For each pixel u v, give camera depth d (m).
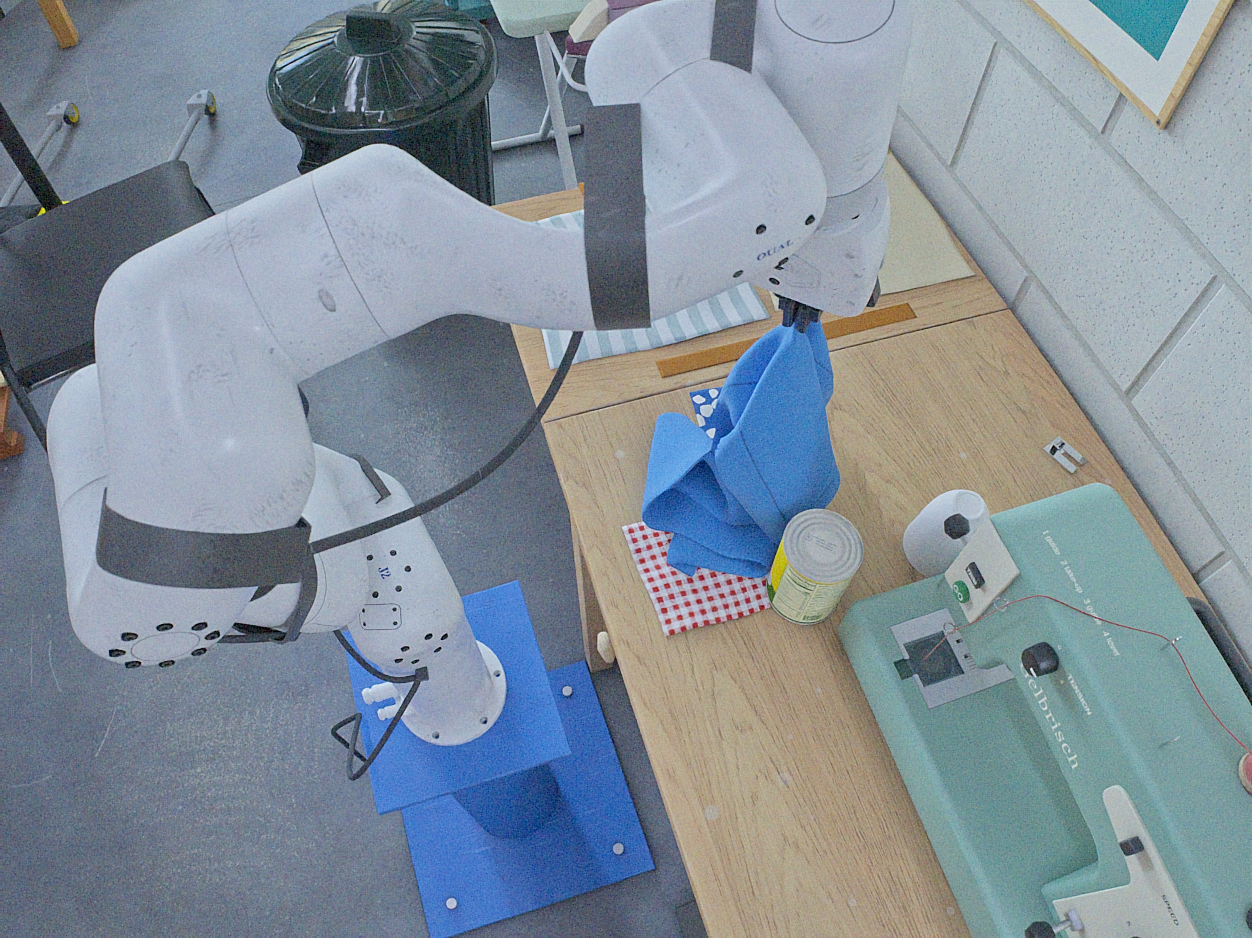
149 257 0.349
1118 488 0.915
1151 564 0.554
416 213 0.345
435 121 1.611
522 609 0.995
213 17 2.858
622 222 0.335
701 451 0.851
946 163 1.122
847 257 0.507
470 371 1.972
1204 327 0.777
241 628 0.577
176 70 2.680
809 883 0.710
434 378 1.962
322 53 1.632
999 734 0.699
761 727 0.783
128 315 0.336
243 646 1.620
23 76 2.721
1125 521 0.571
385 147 0.361
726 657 0.820
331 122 1.591
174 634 0.394
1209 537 0.836
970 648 0.654
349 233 0.345
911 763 0.717
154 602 0.366
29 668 1.590
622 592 0.856
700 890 0.709
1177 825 0.464
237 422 0.319
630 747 1.519
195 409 0.314
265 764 1.500
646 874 1.404
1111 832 0.521
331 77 1.603
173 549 0.334
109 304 0.344
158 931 1.343
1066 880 0.597
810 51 0.358
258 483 0.332
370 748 0.909
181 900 1.371
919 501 0.909
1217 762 0.482
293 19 2.823
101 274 1.515
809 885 0.709
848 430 0.958
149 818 1.444
